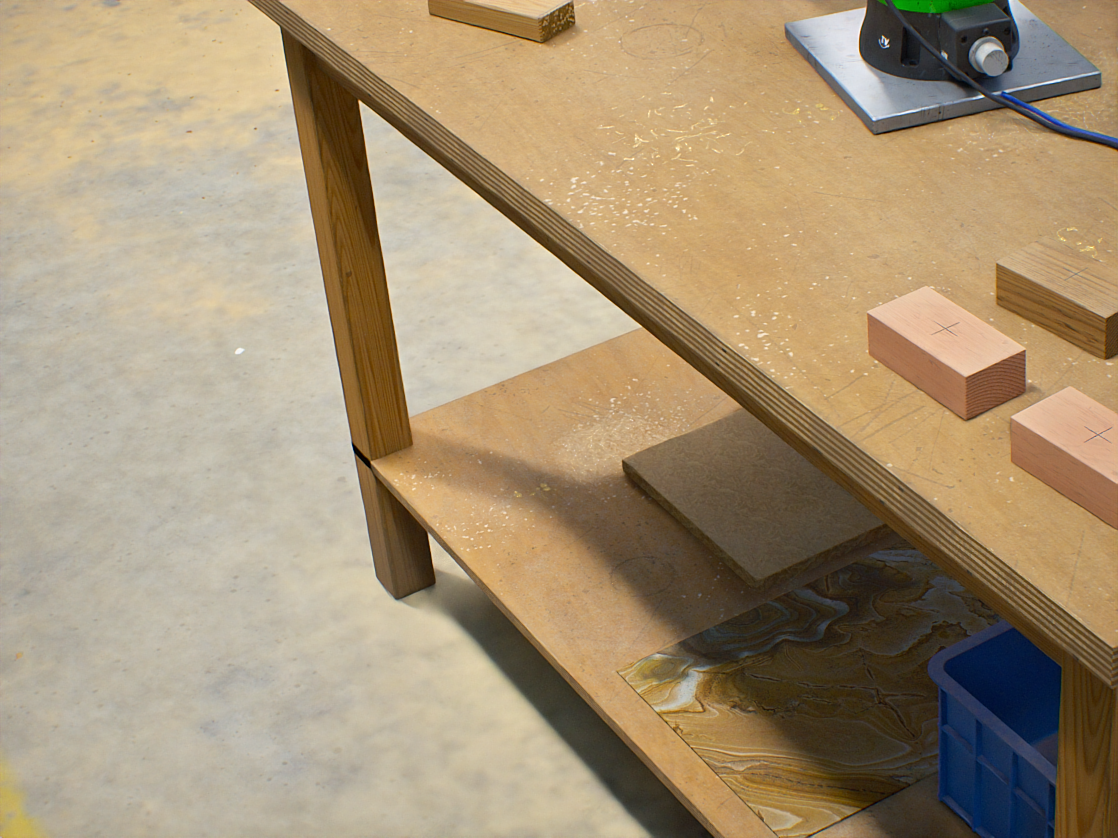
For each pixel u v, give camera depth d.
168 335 3.675
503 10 2.379
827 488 2.749
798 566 2.640
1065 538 1.601
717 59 2.294
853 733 2.410
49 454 3.424
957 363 1.725
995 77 2.163
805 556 2.645
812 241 1.977
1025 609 1.584
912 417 1.744
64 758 2.844
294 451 3.363
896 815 2.305
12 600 3.129
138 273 3.855
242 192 4.057
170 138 4.272
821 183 2.060
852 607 2.583
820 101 2.195
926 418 1.741
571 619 2.624
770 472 2.788
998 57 2.100
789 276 1.933
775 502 2.737
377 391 2.885
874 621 2.558
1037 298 1.817
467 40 2.392
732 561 2.659
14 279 3.887
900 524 1.798
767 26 2.348
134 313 3.745
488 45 2.376
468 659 2.932
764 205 2.037
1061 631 1.551
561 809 2.685
